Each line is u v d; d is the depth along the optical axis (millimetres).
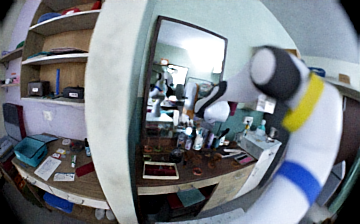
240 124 1256
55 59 394
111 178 276
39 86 384
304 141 88
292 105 129
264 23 1003
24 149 267
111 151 256
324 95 62
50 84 551
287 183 93
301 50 1403
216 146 1058
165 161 770
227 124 1183
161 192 599
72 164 461
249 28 956
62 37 484
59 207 341
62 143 601
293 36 1185
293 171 87
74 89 520
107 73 210
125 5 172
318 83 70
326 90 58
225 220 339
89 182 424
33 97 360
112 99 228
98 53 191
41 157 341
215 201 869
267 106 1106
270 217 77
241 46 985
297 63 106
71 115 697
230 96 350
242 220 110
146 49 763
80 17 372
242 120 1250
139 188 543
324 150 53
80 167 449
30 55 284
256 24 969
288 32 1185
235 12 856
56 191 281
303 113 95
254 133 1258
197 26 769
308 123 87
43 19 202
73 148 622
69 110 681
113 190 290
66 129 701
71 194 318
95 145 239
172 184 581
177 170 694
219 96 378
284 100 129
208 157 887
